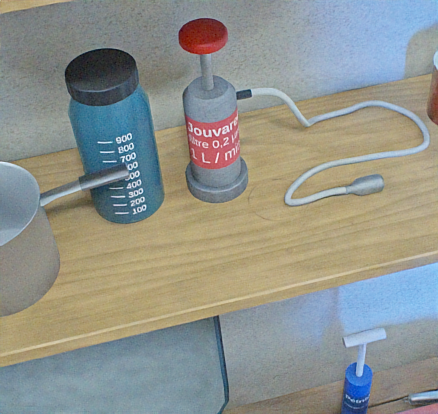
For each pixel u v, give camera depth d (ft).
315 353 4.924
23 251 2.471
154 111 3.183
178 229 2.851
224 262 2.725
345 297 4.535
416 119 3.143
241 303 2.633
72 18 2.783
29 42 2.813
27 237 2.459
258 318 4.479
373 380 4.914
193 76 3.100
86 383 4.291
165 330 4.155
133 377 4.351
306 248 2.741
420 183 2.921
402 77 3.371
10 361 2.560
